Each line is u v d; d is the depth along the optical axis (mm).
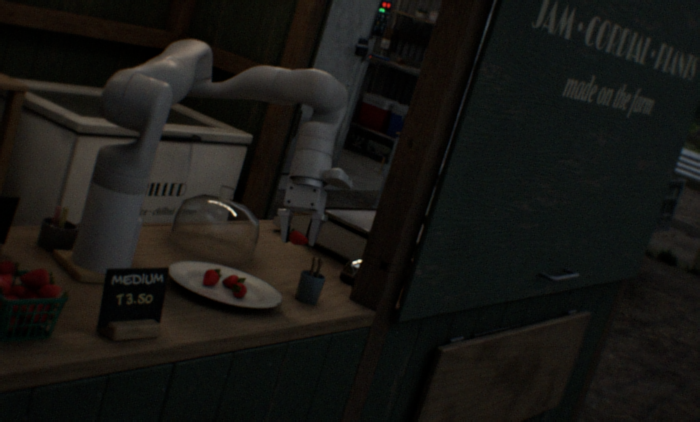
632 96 2760
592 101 2550
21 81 3732
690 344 6678
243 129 4242
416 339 2305
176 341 1643
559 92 2375
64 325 1570
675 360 6185
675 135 3175
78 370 1471
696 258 9279
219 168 3993
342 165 9235
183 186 3865
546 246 2640
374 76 10536
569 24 2291
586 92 2501
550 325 2858
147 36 4221
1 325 1438
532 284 2655
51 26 3822
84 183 3464
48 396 1438
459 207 2174
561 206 2627
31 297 1489
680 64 2983
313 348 1962
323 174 2004
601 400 5043
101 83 4204
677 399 5432
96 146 3450
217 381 1750
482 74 2052
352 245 2367
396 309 2177
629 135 2846
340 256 2394
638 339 6406
